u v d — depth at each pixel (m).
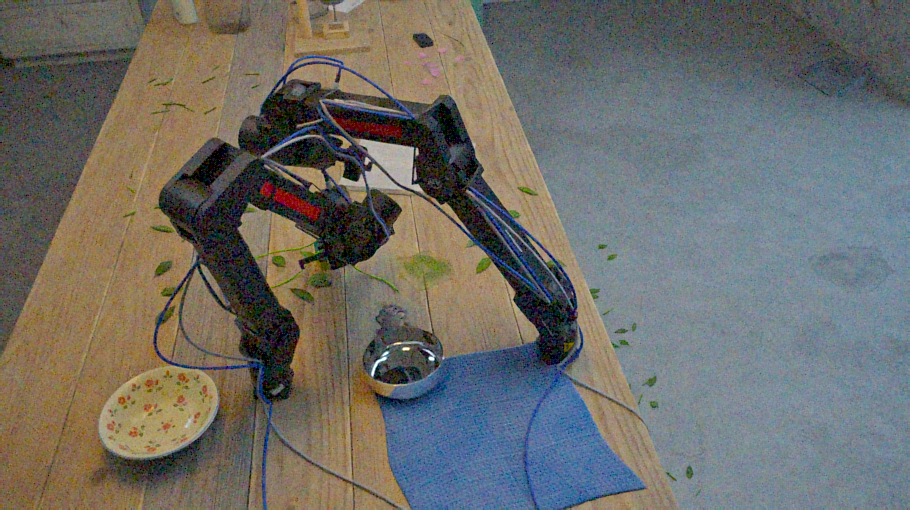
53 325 1.298
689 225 2.907
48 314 1.320
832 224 2.883
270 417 1.119
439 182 1.037
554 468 1.044
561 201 3.054
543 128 3.503
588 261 2.762
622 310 2.559
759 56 4.004
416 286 1.346
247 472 1.057
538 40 4.248
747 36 4.200
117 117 1.861
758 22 4.340
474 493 1.018
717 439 2.145
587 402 1.133
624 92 3.746
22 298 2.705
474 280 1.353
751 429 2.167
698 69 3.911
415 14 2.301
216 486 1.041
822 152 3.271
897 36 3.614
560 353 1.176
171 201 0.906
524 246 1.042
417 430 1.102
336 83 1.202
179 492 1.036
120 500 1.029
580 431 1.090
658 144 3.363
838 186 3.073
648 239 2.849
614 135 3.434
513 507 0.999
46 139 3.571
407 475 1.042
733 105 3.611
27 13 3.945
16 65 4.179
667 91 3.739
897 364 2.337
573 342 1.171
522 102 3.700
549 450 1.067
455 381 1.171
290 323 1.100
